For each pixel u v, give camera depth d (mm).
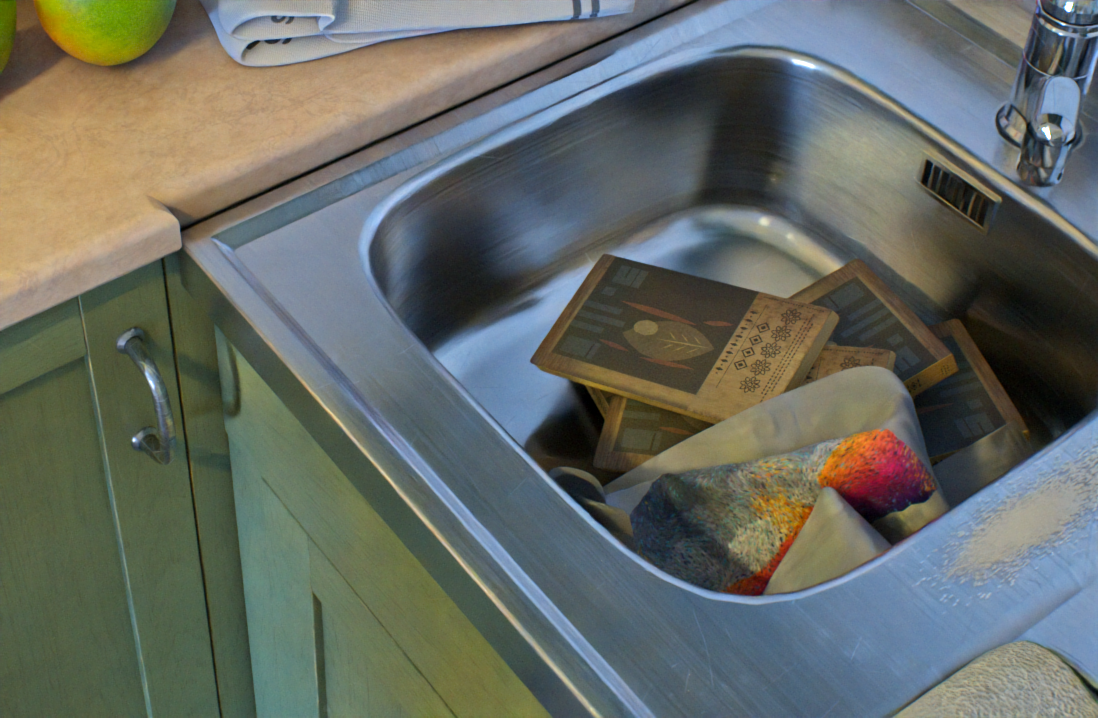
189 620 1357
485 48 1205
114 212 1077
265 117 1147
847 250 1305
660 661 880
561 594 910
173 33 1216
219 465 1272
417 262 1194
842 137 1268
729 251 1339
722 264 1330
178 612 1342
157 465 1228
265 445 1181
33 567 1222
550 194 1252
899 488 1050
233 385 1189
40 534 1207
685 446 1114
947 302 1240
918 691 869
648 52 1259
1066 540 937
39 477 1173
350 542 1113
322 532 1152
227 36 1195
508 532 940
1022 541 935
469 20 1203
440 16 1201
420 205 1167
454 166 1174
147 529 1262
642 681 871
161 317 1145
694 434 1133
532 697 961
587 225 1297
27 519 1190
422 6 1205
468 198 1199
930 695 852
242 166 1117
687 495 1089
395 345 1044
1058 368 1168
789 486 1051
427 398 1012
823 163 1293
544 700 892
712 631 893
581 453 1193
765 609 903
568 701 867
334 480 1094
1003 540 936
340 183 1145
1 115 1148
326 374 1015
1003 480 968
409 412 1004
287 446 1144
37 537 1207
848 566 996
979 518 947
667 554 1089
